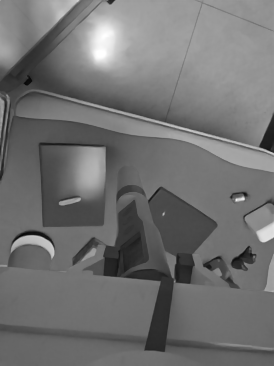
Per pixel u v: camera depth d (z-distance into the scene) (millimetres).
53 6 515
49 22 523
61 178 457
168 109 1291
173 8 1141
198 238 551
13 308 122
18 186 459
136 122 455
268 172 531
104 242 527
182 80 1253
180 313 130
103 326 118
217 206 539
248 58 1267
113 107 1246
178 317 127
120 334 115
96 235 518
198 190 520
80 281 142
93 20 1109
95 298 133
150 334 103
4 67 538
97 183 471
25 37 526
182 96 1280
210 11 1168
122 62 1184
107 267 184
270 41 1255
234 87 1305
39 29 525
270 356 116
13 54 533
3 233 485
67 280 142
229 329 124
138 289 142
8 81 858
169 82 1247
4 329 114
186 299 139
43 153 439
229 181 523
